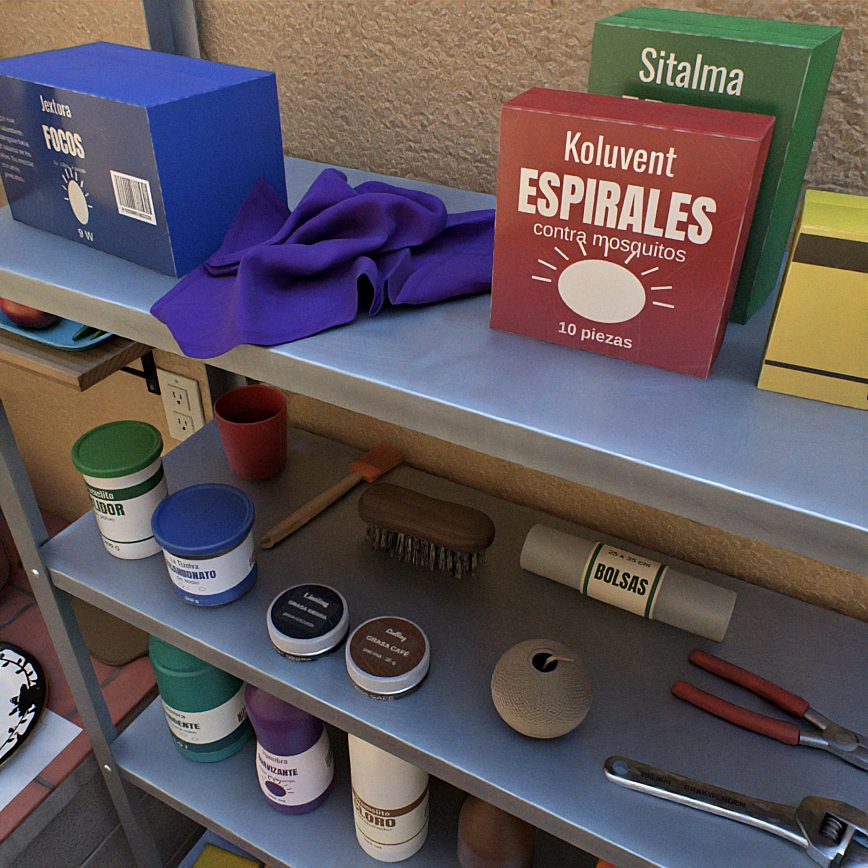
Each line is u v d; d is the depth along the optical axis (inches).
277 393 37.83
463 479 38.45
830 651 30.00
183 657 36.87
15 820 41.06
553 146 18.28
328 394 20.36
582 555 31.30
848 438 17.65
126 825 44.66
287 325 21.48
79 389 37.09
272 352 20.58
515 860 32.25
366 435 40.09
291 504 36.44
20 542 32.90
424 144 30.70
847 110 23.69
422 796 35.30
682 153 17.14
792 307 17.92
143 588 32.30
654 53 19.75
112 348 38.74
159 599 31.84
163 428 47.96
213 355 20.66
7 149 25.61
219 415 37.17
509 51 27.46
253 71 24.33
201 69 24.50
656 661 29.59
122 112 21.68
